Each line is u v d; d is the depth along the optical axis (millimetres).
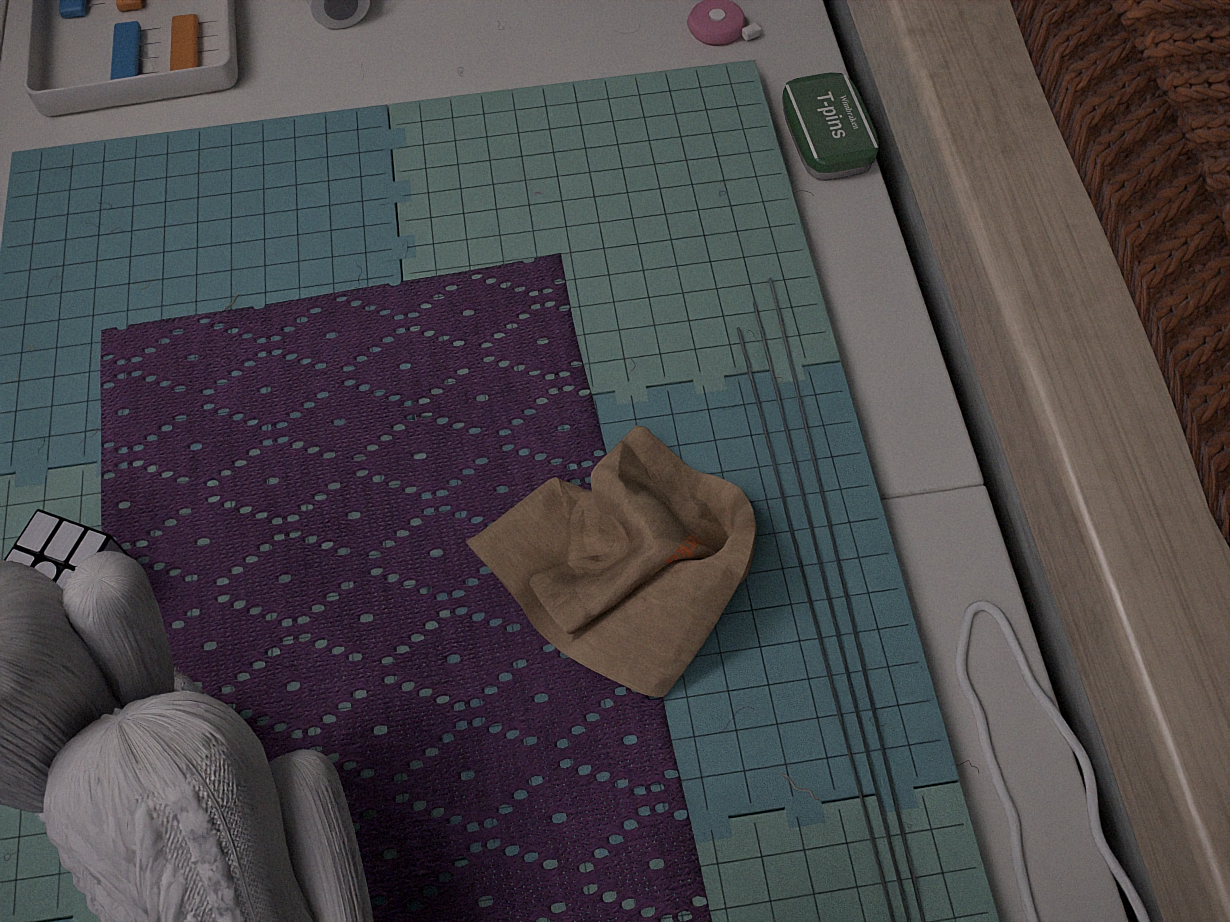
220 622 812
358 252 961
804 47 1086
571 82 1044
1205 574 189
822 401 889
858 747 769
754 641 803
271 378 903
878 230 987
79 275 955
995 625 826
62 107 1052
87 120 1059
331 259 958
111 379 905
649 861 735
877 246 979
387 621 811
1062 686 843
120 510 853
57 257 964
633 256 954
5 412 896
